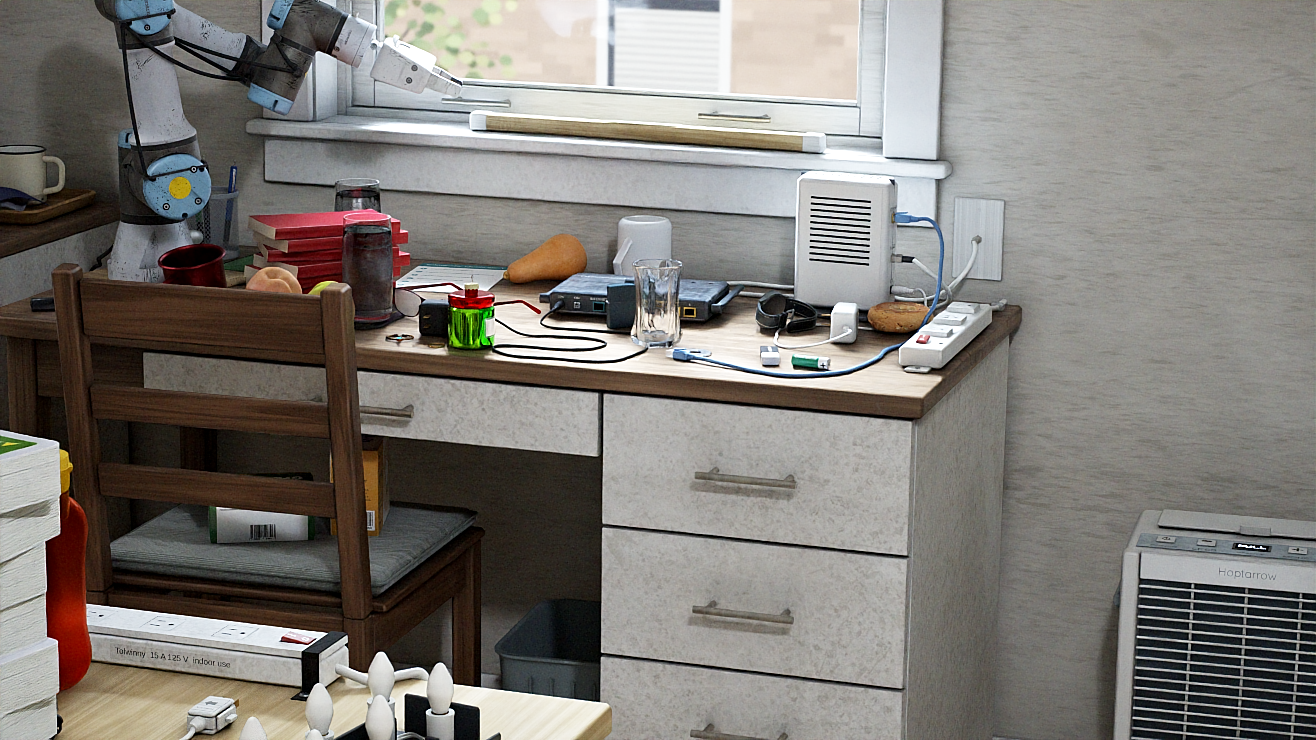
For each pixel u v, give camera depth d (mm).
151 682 2444
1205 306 3950
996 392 3947
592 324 3845
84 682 2442
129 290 3572
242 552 3762
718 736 3603
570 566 4336
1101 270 3986
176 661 2462
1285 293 3912
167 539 3816
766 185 4099
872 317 3809
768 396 3523
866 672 3562
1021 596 4120
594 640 4184
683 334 3791
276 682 2437
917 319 3790
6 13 4448
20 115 4477
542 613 4166
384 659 2255
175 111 3874
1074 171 3969
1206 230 3928
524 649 4084
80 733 2321
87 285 3587
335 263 3879
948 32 3985
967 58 3984
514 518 4349
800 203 3898
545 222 4234
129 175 3950
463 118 4323
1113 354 4005
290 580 3692
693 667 3637
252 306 3530
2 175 4333
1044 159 3979
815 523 3543
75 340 3608
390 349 3678
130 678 2453
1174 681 3742
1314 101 3847
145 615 2513
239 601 4531
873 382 3534
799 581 3565
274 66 3894
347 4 4345
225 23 4333
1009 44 3962
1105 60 3924
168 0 3818
